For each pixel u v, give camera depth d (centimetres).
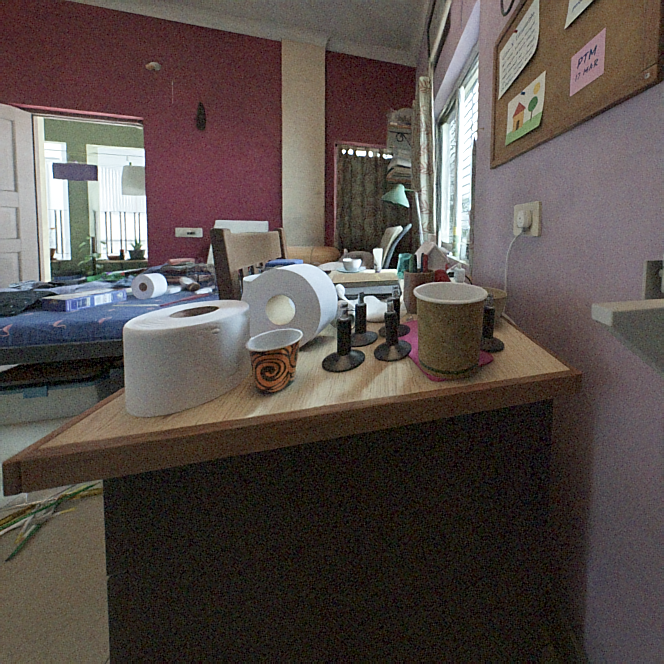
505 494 37.4
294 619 30.5
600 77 41.6
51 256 299.3
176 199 234.1
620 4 38.3
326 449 30.5
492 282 83.5
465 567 36.3
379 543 32.8
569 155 49.8
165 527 26.6
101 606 55.4
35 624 52.7
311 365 36.0
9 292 116.2
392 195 106.2
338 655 32.1
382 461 32.3
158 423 25.0
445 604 35.7
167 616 27.1
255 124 247.4
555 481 52.6
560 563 50.9
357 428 27.9
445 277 64.5
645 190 35.3
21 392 103.2
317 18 231.7
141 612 26.4
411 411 29.4
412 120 186.7
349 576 32.0
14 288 123.0
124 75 220.4
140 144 323.6
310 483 30.2
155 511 26.3
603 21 41.2
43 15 205.6
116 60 218.5
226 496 28.0
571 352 48.7
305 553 30.4
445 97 175.0
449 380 33.2
